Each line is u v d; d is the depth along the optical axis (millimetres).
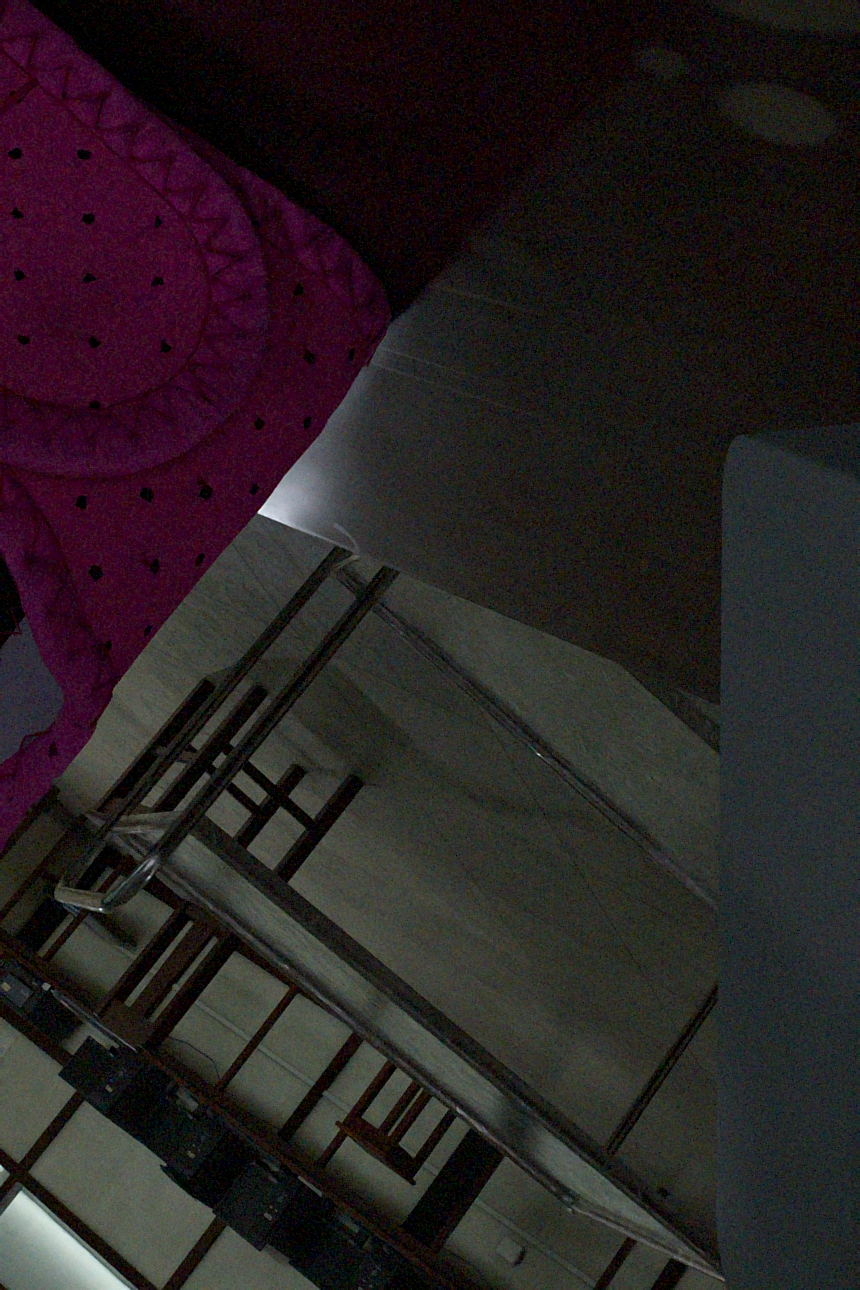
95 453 265
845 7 181
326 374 289
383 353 319
